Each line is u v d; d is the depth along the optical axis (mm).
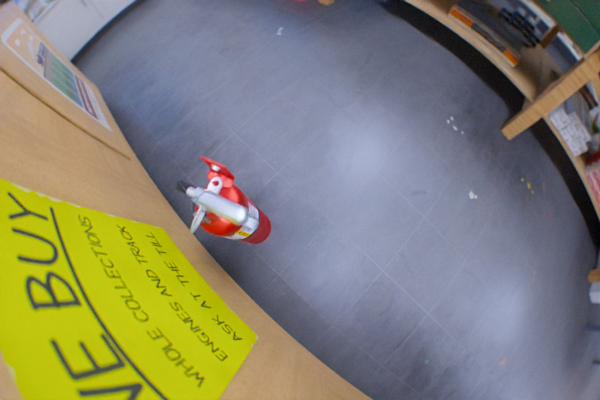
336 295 672
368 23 895
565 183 729
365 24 893
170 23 950
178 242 463
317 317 661
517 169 743
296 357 444
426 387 597
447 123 780
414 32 889
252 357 318
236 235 460
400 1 955
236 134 777
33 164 153
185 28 926
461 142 764
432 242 696
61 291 118
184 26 931
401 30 889
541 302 626
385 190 731
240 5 948
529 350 585
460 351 617
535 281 648
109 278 194
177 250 426
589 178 515
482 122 784
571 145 540
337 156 754
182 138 781
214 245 706
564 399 449
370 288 674
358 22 896
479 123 783
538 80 627
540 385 527
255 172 748
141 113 816
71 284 135
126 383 114
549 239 679
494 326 626
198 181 747
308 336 649
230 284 551
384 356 630
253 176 746
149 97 832
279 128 778
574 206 703
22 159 132
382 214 716
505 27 650
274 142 768
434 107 794
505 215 706
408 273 679
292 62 839
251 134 775
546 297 628
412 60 844
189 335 245
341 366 627
